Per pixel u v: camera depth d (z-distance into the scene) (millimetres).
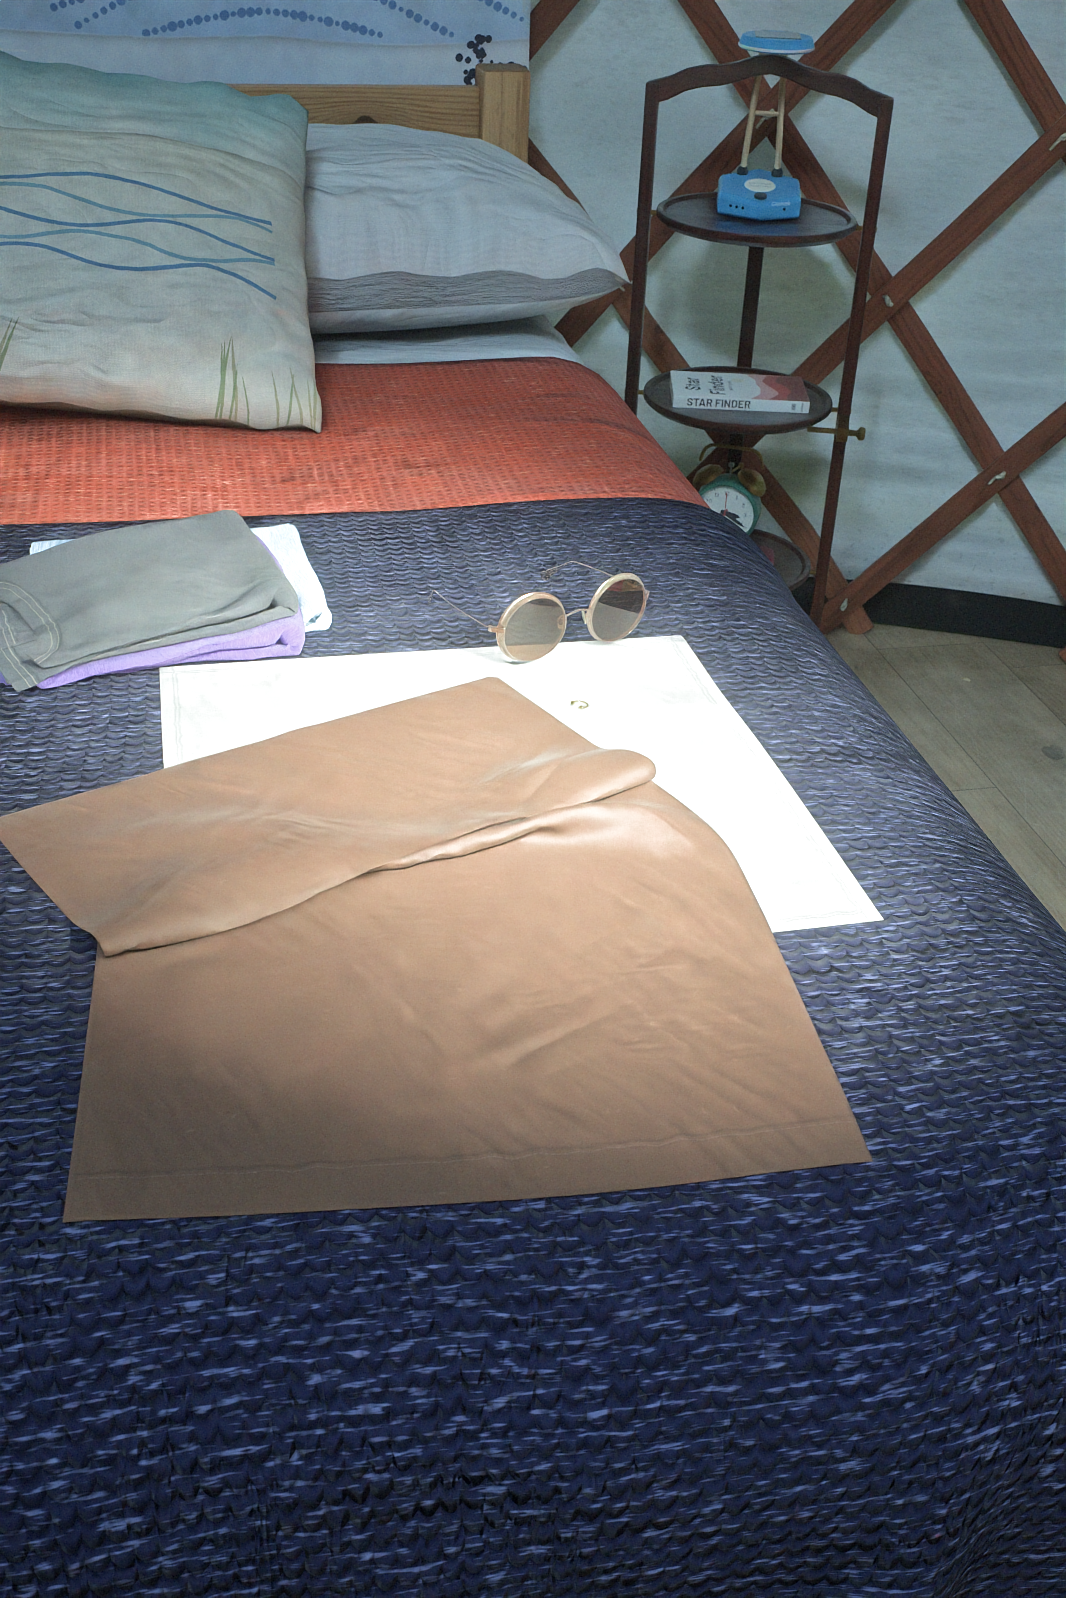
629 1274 772
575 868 1021
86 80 1727
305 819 1044
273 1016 891
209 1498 717
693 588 1389
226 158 1738
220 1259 755
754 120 2388
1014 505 2627
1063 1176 827
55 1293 736
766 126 2391
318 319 1925
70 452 1624
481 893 995
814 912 995
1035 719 2561
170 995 902
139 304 1648
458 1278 761
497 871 1015
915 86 2382
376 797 1083
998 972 954
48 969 921
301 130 1831
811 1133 830
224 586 1291
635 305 2334
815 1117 840
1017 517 2635
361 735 1151
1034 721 2556
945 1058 885
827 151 2447
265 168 1763
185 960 928
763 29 2159
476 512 1501
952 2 2323
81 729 1150
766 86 2375
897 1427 781
